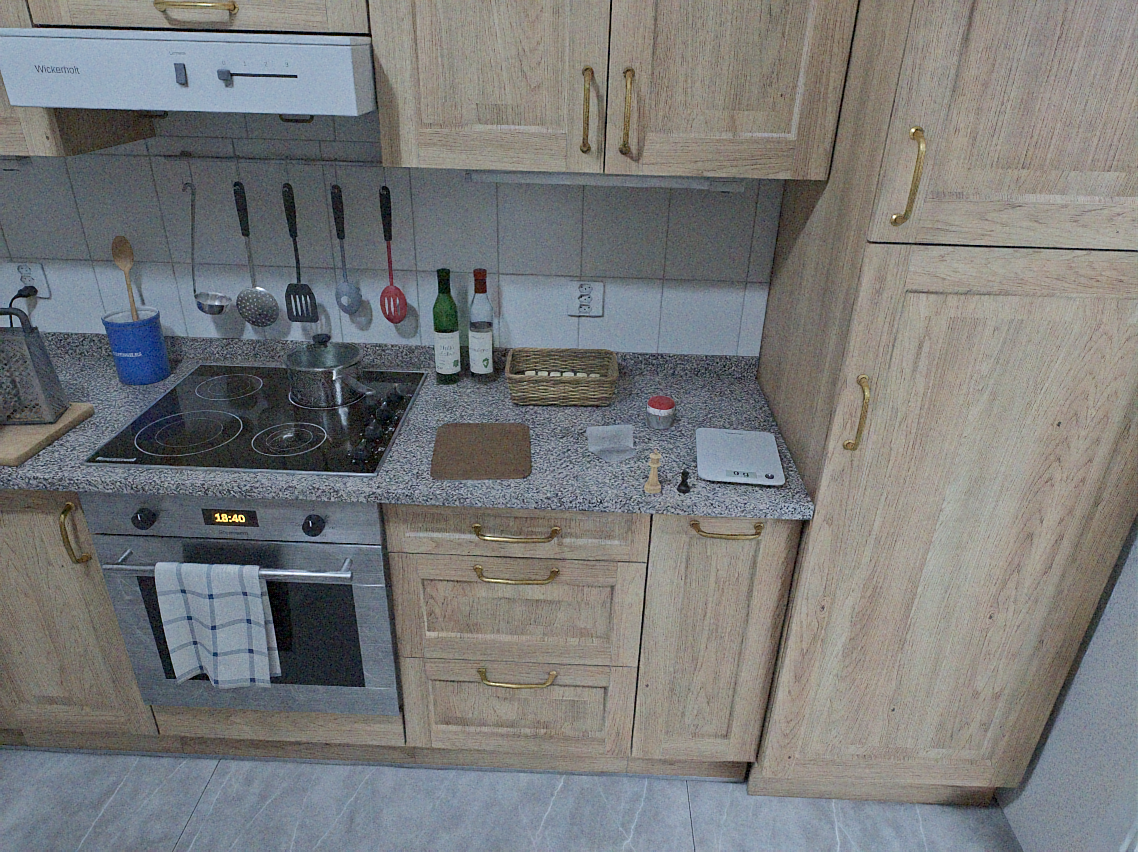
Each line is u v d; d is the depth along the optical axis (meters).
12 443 1.563
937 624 1.586
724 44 1.352
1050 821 1.726
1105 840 1.525
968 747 1.746
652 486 1.493
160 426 1.677
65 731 1.973
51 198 1.857
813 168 1.441
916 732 1.730
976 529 1.477
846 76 1.375
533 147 1.441
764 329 1.937
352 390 1.799
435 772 1.977
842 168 1.378
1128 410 1.361
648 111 1.408
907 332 1.306
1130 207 1.196
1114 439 1.386
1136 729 1.473
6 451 1.534
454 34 1.359
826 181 1.470
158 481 1.490
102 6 1.357
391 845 1.798
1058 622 1.572
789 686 1.677
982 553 1.502
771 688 1.739
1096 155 1.164
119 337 1.816
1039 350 1.308
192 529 1.560
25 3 1.359
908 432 1.387
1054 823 1.711
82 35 1.271
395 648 1.745
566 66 1.377
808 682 1.670
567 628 1.679
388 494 1.484
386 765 1.988
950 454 1.405
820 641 1.616
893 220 1.212
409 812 1.874
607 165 1.451
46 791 1.901
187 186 1.759
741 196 1.801
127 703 1.826
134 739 1.978
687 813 1.890
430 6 1.343
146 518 1.525
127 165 1.815
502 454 1.608
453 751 1.958
